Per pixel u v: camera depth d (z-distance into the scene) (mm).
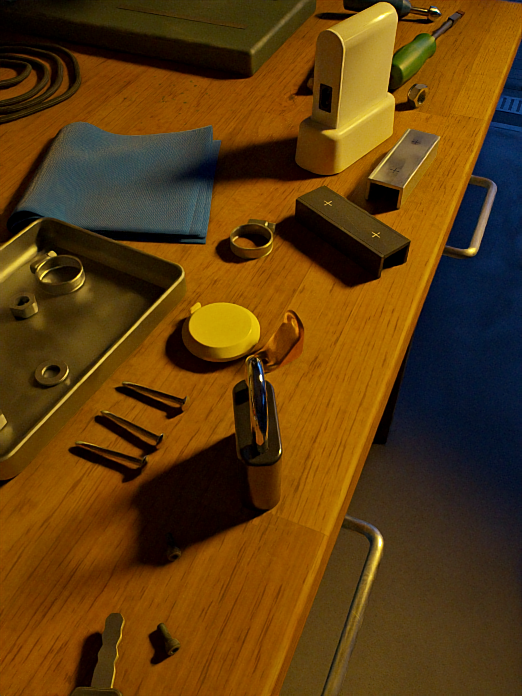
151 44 689
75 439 364
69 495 340
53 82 666
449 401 1522
